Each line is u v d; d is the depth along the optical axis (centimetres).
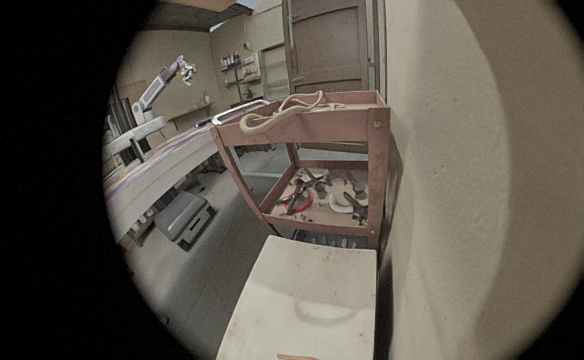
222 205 101.9
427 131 14.6
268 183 132.9
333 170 68.7
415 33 13.8
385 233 50.1
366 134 22.6
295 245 29.6
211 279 45.5
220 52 137.4
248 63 148.7
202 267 49.5
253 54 143.4
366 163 66.4
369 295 20.0
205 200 81.7
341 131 22.7
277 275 22.5
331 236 72.0
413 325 10.1
